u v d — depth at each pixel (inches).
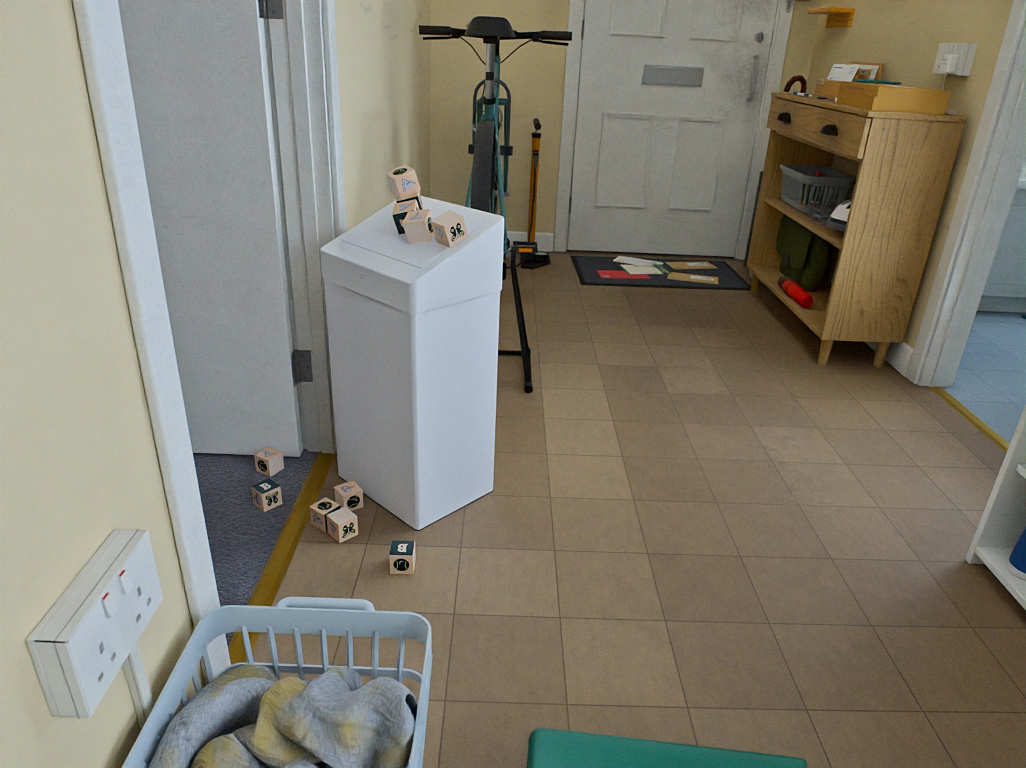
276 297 61.30
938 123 80.19
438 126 130.57
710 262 136.77
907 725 43.50
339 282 56.29
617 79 127.05
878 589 54.77
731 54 125.16
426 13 118.32
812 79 124.55
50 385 22.92
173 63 53.36
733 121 129.98
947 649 49.31
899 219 84.91
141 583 26.69
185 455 32.00
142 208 27.30
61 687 22.79
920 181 82.98
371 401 58.29
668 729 42.77
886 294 88.94
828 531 61.30
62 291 23.36
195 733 28.61
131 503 28.40
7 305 20.71
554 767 35.64
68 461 24.05
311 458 68.65
